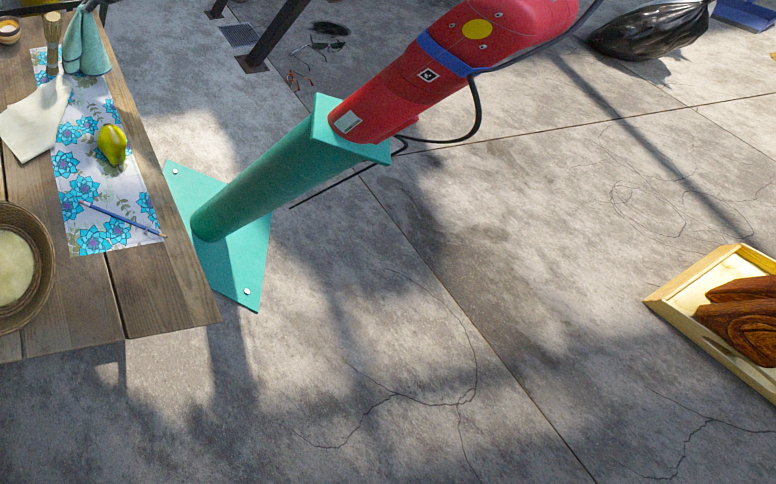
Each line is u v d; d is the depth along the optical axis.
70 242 0.615
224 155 1.543
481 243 1.284
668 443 0.963
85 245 0.611
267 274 1.256
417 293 1.200
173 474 0.972
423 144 1.529
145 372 1.108
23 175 0.697
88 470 0.984
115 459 0.995
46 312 0.554
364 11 2.051
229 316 1.186
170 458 0.991
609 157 1.455
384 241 1.303
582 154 1.468
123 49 1.959
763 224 1.277
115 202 0.654
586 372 1.058
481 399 1.034
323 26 1.992
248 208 1.007
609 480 0.928
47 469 0.989
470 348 1.105
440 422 1.009
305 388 1.067
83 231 0.626
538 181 1.409
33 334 0.538
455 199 1.382
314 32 1.968
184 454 0.994
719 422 0.982
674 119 1.544
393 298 1.195
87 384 1.097
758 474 0.922
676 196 1.350
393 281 1.225
